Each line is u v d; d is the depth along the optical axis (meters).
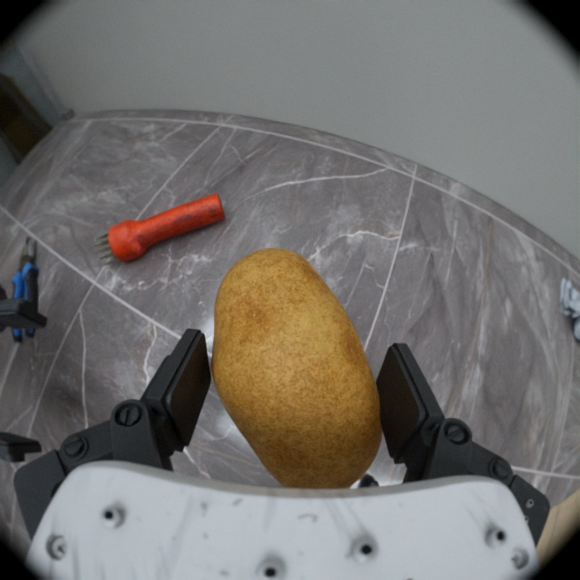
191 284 0.255
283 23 0.201
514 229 0.270
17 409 0.199
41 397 0.208
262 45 0.238
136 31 0.235
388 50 0.190
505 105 0.170
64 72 0.329
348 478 0.088
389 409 0.089
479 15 0.101
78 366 0.224
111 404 0.210
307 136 0.337
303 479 0.085
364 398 0.091
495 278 0.244
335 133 0.335
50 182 0.356
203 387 0.100
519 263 0.250
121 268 0.267
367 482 0.171
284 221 0.279
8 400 0.203
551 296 0.231
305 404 0.084
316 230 0.273
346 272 0.253
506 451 0.172
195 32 0.234
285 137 0.338
